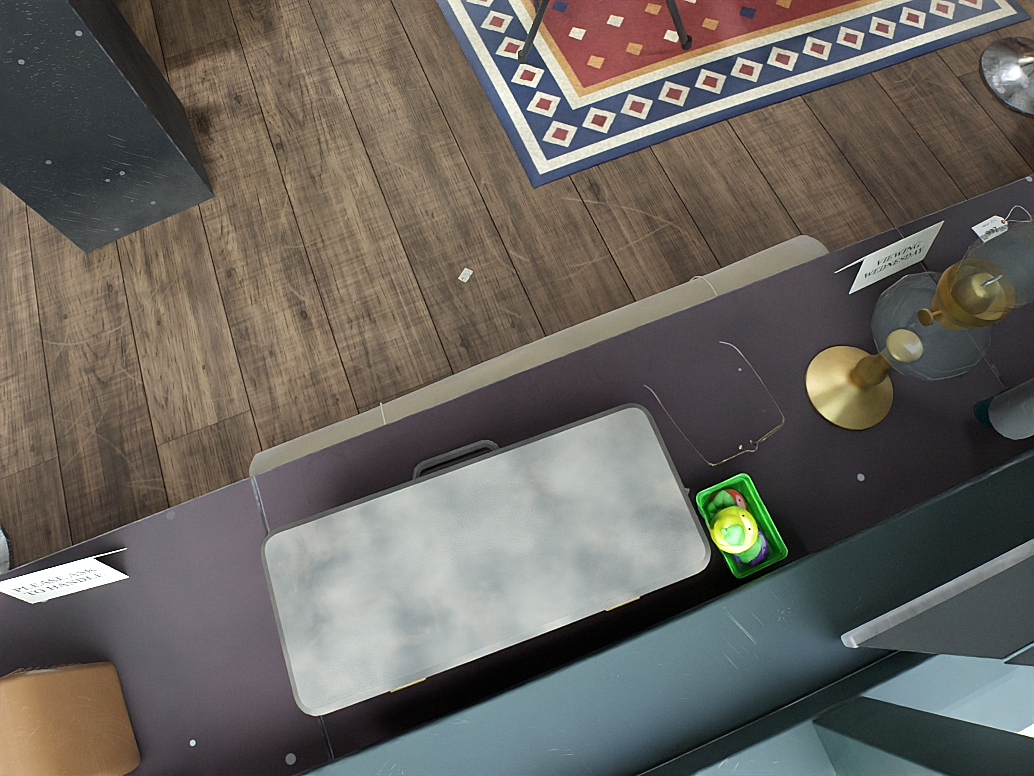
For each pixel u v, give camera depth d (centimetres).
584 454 70.7
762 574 81.0
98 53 117.8
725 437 87.1
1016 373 88.7
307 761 75.5
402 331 148.9
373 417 127.8
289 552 68.1
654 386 89.8
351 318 150.5
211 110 173.2
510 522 68.5
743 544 73.4
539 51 175.3
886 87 168.7
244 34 182.4
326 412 143.0
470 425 88.8
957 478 84.1
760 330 92.1
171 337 150.4
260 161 166.6
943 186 157.7
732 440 86.9
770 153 162.3
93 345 150.5
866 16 176.8
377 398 143.7
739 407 88.4
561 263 153.5
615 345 92.1
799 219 155.6
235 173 165.7
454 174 163.0
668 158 162.6
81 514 136.9
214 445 141.2
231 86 175.8
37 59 113.2
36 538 135.4
